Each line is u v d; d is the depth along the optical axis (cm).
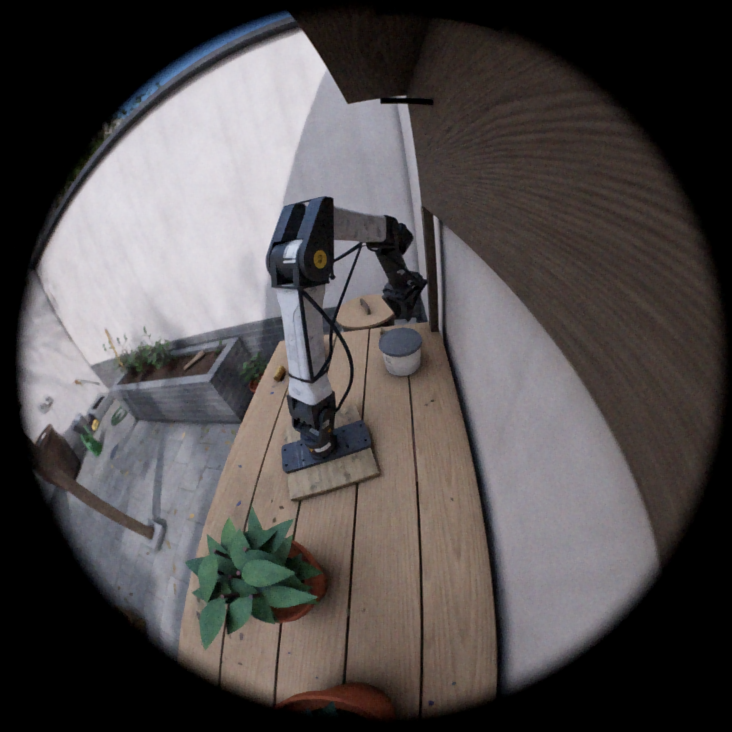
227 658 19.0
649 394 5.5
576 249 8.8
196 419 175.5
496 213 17.0
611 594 6.8
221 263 140.3
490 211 18.0
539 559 18.1
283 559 24.1
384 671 19.1
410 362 62.9
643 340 5.7
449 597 27.4
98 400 219.7
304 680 17.7
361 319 117.9
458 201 26.4
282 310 36.5
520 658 13.8
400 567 32.7
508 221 15.3
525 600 18.5
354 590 30.6
